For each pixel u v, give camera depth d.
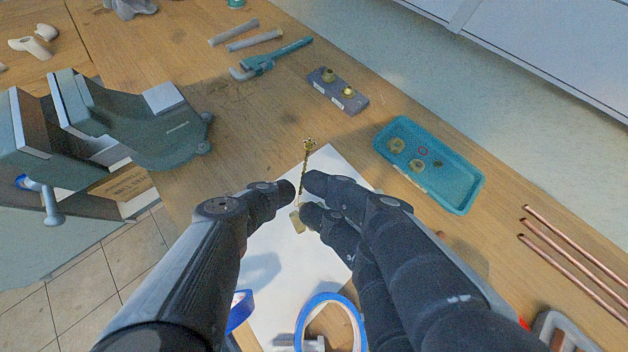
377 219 0.077
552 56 0.237
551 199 0.351
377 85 0.476
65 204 0.743
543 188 0.361
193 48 0.504
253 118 0.400
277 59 0.502
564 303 0.269
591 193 0.309
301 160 0.358
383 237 0.067
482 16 0.265
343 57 0.525
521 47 0.253
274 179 0.336
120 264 0.969
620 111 0.219
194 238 0.063
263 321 0.239
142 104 0.288
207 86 0.437
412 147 0.384
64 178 0.246
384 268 0.059
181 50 0.497
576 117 0.274
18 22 0.524
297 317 0.233
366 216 0.090
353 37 0.495
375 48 0.465
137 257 0.989
